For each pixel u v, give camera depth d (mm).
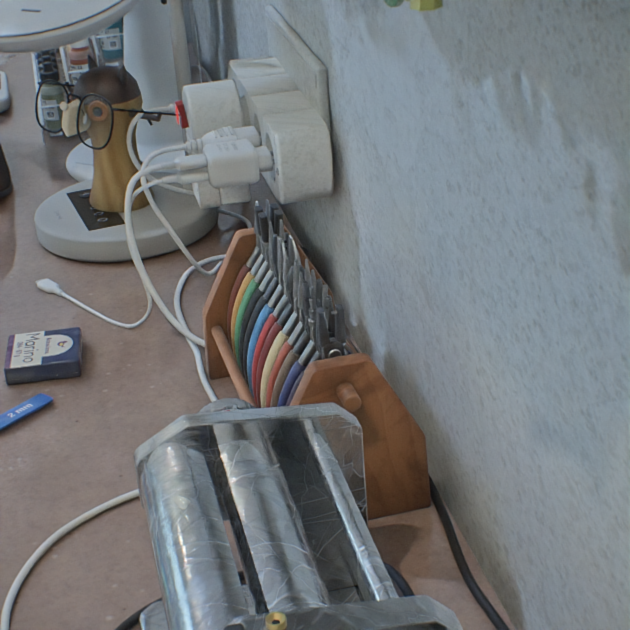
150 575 774
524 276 643
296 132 1006
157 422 928
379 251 943
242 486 626
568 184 568
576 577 639
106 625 737
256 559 577
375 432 781
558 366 616
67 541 810
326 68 1016
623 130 504
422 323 855
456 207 737
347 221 1036
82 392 974
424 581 752
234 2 1439
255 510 607
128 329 1060
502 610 725
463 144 706
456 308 770
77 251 1176
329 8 976
